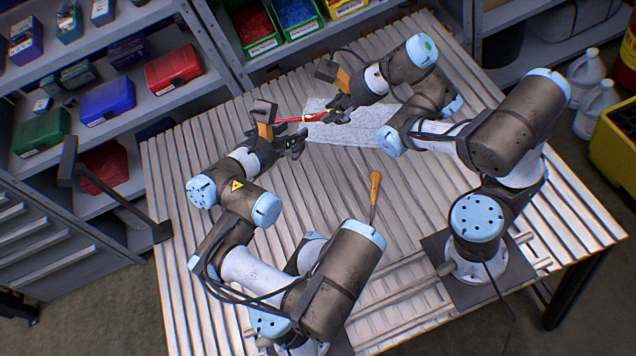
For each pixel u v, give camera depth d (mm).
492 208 810
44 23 1460
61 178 926
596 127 1734
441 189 1122
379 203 1142
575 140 1990
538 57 2135
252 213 753
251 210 754
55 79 1773
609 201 1809
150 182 1398
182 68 1565
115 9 1379
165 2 1319
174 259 1222
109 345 2083
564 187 1032
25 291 2176
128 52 1712
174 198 1337
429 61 803
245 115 1440
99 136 1587
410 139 779
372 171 1212
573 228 979
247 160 848
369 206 1145
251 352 1029
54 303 2296
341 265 638
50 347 2164
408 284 993
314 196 1206
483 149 630
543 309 1669
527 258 972
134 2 1334
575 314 1631
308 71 1468
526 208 1031
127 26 1316
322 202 1189
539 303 1683
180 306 1141
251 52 1547
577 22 2051
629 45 1873
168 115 2059
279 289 635
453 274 967
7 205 1721
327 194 1210
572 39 2136
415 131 747
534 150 730
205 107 2018
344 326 1003
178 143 1456
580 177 1895
